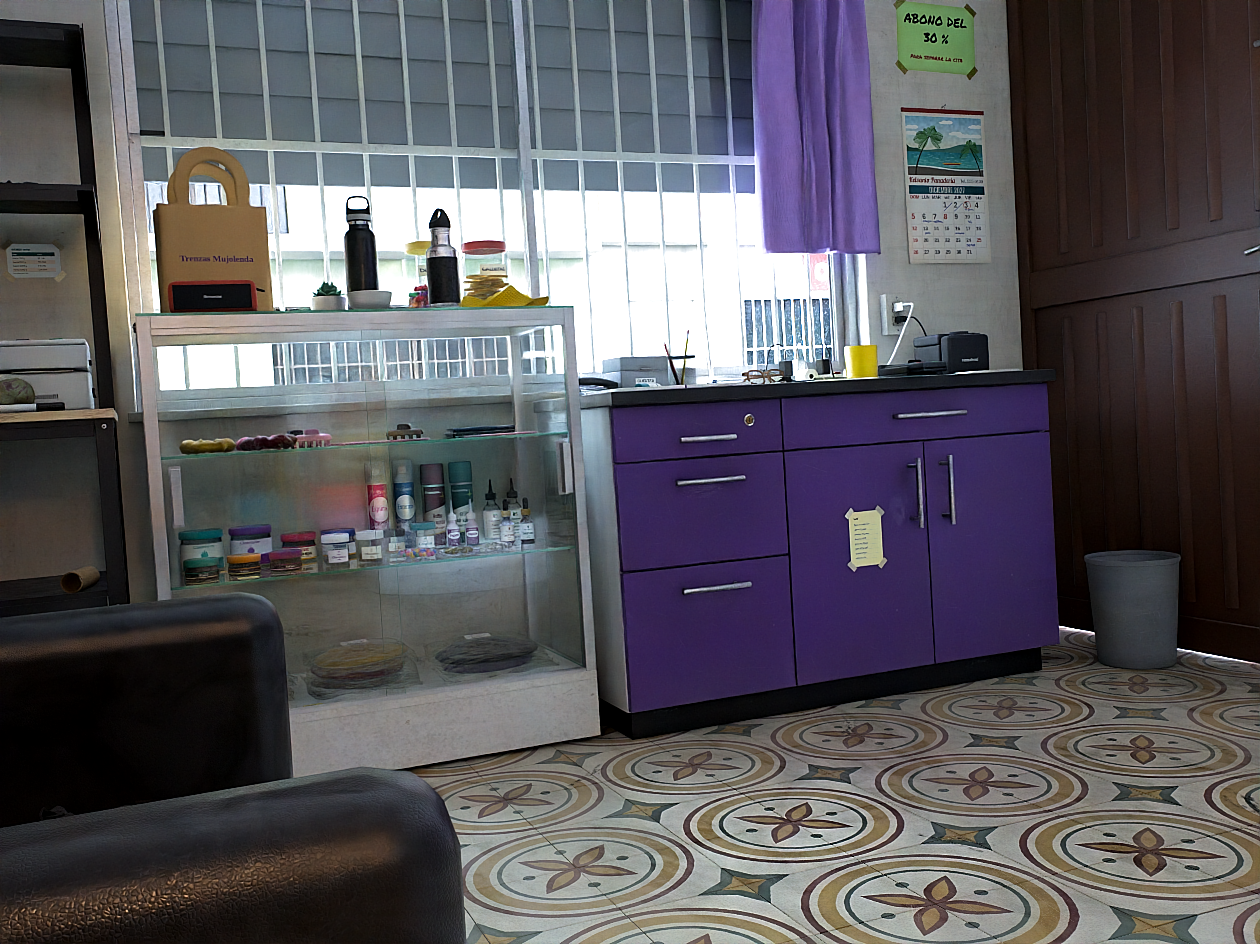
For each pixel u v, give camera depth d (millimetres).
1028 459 3005
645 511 2604
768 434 2719
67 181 2668
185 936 350
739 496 2692
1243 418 2985
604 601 2699
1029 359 3653
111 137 2701
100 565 2702
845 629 2804
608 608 2678
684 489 2640
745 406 2696
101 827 364
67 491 2674
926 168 3543
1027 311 3647
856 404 2808
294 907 362
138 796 855
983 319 3636
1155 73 3161
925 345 3208
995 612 2971
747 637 2704
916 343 3243
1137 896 1681
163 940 348
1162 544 3248
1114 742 2420
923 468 2883
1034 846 1887
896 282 3514
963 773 2275
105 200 2698
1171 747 2364
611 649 2679
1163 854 1827
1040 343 3624
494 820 2168
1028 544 3008
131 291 2771
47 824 367
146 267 2789
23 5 2632
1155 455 3248
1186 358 3131
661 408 2616
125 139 2763
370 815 380
